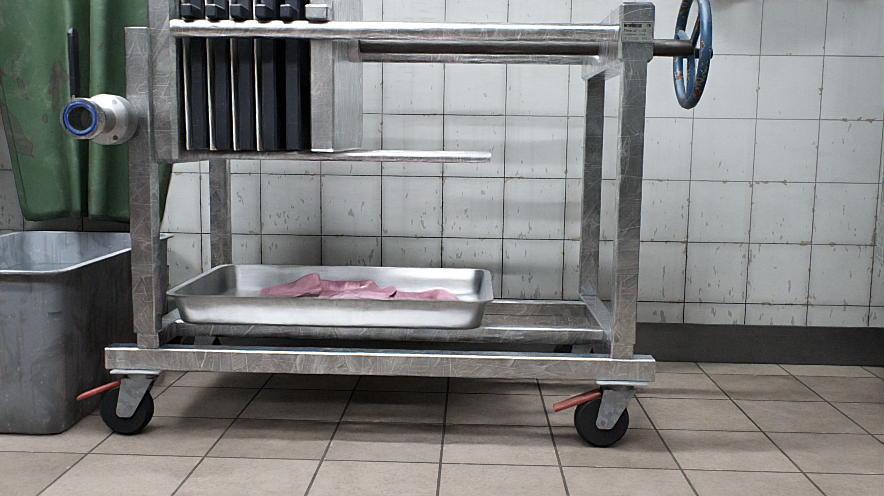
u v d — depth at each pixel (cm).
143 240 153.8
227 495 135.0
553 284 218.3
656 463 150.7
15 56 206.5
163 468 145.4
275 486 138.7
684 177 213.9
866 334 216.6
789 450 157.9
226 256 201.5
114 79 209.3
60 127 210.4
